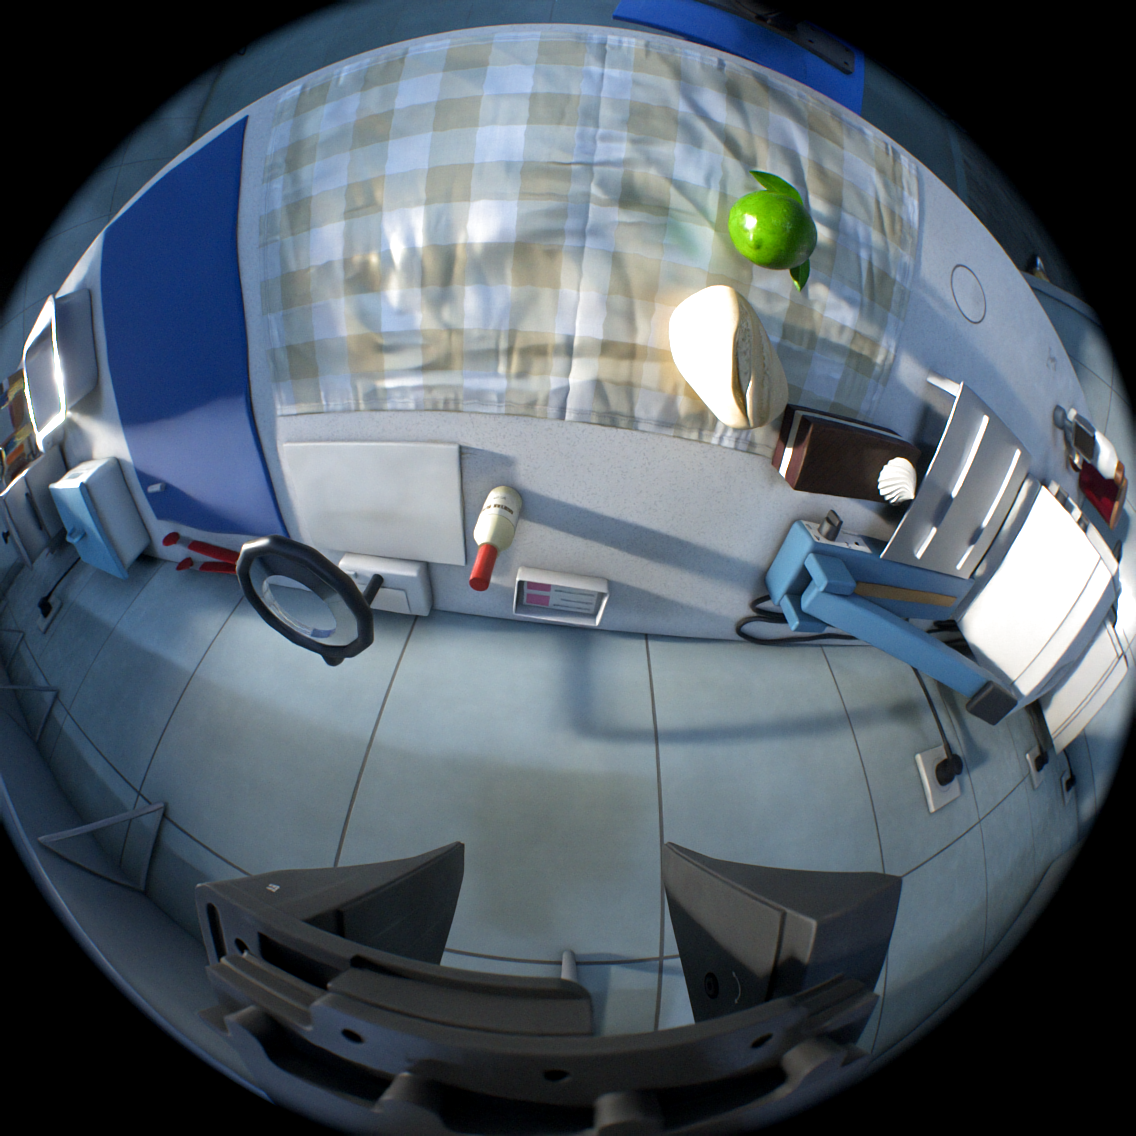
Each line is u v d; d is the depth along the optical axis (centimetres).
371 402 24.8
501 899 19.8
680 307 17.6
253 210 12.7
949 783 21.6
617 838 24.0
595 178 13.9
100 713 19.4
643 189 14.1
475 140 12.0
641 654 38.1
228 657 31.1
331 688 31.3
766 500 27.8
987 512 19.1
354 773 25.6
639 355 21.7
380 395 24.4
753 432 24.1
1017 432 15.6
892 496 19.4
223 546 36.4
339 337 21.3
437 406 25.0
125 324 15.2
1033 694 15.4
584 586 33.7
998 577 23.0
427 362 22.8
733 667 37.3
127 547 31.5
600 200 14.9
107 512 26.5
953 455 17.2
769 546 30.8
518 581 33.9
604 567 34.0
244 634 33.8
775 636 39.0
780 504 27.9
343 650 24.0
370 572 33.5
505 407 24.9
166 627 31.6
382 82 7.0
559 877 21.5
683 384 22.6
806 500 27.3
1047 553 14.1
